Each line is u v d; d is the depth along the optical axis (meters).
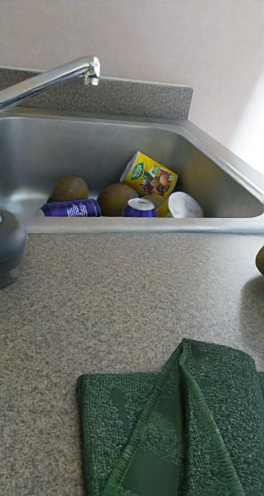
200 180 0.833
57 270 0.422
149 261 0.461
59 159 0.930
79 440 0.265
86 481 0.236
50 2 0.890
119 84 0.994
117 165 0.971
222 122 1.131
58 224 0.490
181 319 0.382
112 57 0.978
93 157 0.947
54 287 0.397
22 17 0.892
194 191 0.855
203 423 0.265
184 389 0.294
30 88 0.625
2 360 0.312
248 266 0.482
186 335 0.365
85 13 0.917
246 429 0.265
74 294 0.392
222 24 1.001
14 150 0.891
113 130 0.931
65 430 0.270
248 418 0.272
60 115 0.948
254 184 0.708
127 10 0.935
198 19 0.981
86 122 0.909
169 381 0.301
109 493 0.226
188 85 1.054
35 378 0.302
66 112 0.979
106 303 0.387
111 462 0.244
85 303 0.383
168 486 0.236
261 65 1.076
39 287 0.394
